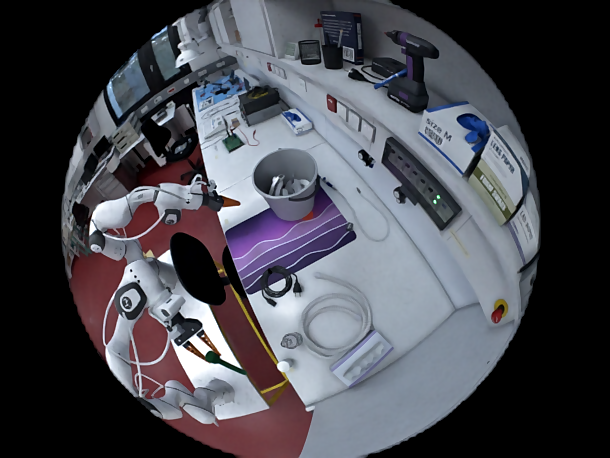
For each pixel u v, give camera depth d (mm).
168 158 1991
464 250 361
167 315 393
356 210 989
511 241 216
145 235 2243
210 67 2320
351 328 747
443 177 312
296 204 855
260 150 1280
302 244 942
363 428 258
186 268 856
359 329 740
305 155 883
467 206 279
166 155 2038
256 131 1391
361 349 644
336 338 737
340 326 758
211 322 955
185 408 412
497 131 171
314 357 710
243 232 1010
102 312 1739
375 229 931
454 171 299
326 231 956
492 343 209
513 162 150
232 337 1584
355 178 1079
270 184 1011
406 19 255
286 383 1152
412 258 841
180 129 2899
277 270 892
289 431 1074
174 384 495
